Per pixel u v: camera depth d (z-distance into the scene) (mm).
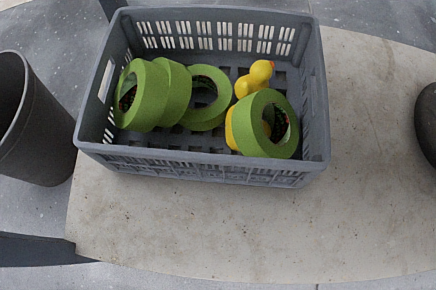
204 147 573
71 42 993
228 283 695
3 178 817
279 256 507
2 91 666
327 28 680
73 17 1045
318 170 400
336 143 575
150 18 535
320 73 440
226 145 572
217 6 496
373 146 568
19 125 505
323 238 512
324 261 497
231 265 506
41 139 601
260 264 504
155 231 533
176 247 522
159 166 490
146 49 640
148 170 546
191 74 575
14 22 1092
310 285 678
